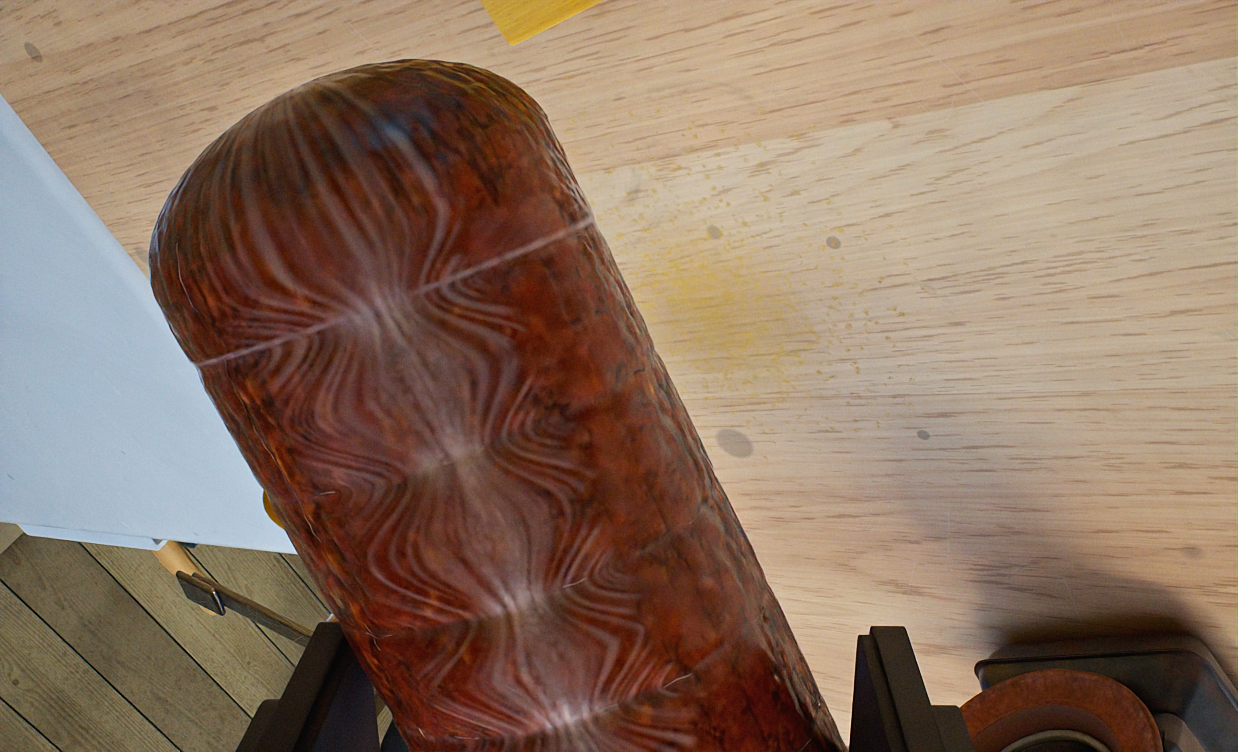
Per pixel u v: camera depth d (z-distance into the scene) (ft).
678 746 0.539
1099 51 0.883
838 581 1.507
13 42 1.539
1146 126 0.905
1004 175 0.992
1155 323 1.023
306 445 0.502
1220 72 0.852
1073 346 1.080
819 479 1.383
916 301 1.130
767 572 1.568
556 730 0.530
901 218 1.072
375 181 0.471
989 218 1.028
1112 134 0.923
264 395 0.501
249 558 6.988
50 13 1.458
